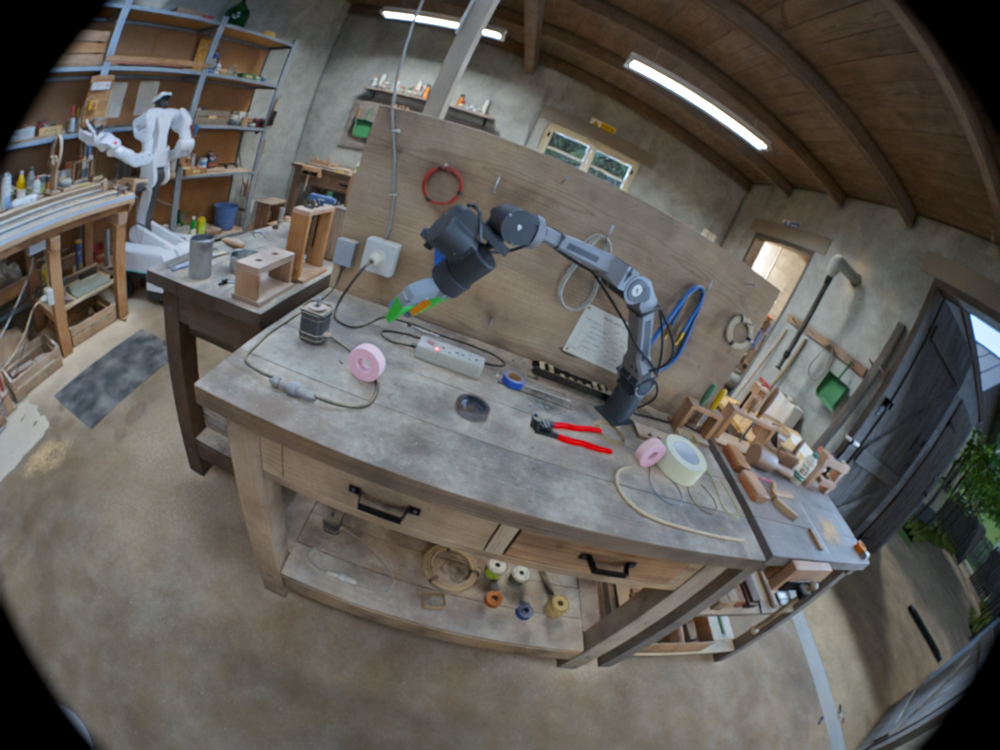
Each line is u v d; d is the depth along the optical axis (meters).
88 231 1.132
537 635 0.991
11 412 0.537
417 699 0.829
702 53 1.586
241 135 2.572
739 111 2.077
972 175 0.471
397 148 0.760
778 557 0.677
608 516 0.617
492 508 0.553
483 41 2.862
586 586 1.220
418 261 0.907
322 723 0.640
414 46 2.911
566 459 0.715
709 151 3.314
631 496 0.689
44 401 0.745
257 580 0.926
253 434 0.563
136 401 1.152
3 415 0.469
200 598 0.756
